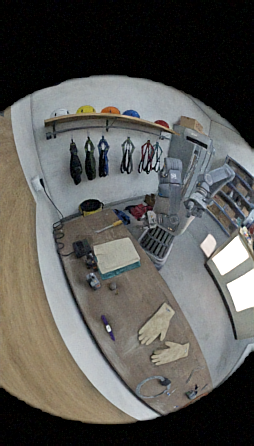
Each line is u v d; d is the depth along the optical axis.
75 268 0.607
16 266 0.151
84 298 0.523
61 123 0.549
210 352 0.589
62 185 1.297
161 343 0.383
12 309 0.093
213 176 0.278
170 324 0.436
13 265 0.142
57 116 0.354
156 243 1.145
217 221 1.923
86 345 0.313
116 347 0.390
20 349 0.060
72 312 0.411
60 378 0.070
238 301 0.685
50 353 0.105
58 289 0.394
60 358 0.116
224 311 0.918
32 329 0.109
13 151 0.156
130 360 0.344
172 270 1.373
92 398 0.059
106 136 0.916
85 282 0.567
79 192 1.527
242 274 0.659
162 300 0.511
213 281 1.233
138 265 0.601
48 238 0.564
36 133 0.514
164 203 0.773
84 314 0.479
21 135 0.213
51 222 0.839
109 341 0.408
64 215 1.734
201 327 0.890
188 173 0.553
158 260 1.220
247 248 0.555
